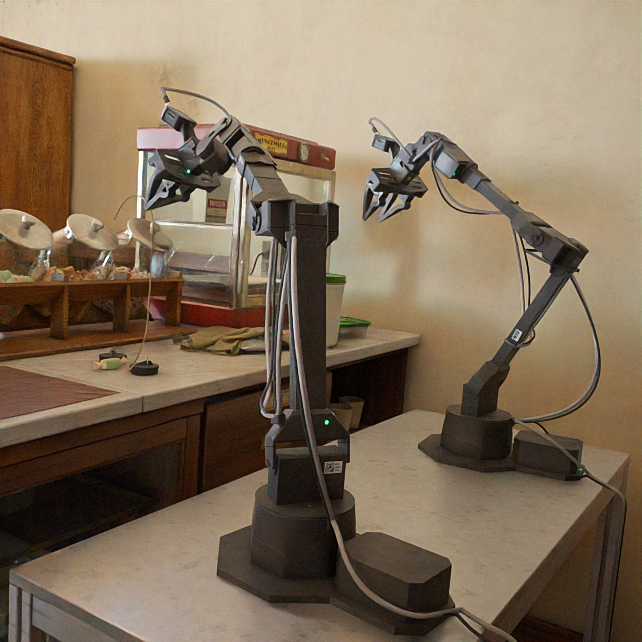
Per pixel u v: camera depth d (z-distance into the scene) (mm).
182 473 1226
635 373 1712
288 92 2172
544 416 1280
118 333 1567
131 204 2553
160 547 898
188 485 1240
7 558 1049
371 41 2015
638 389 1711
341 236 2110
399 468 1264
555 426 1820
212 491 1096
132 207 2552
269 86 2207
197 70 2352
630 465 1732
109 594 779
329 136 2108
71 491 1448
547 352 1818
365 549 810
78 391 1083
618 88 1688
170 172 1140
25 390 1067
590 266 1749
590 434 1776
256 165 1045
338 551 807
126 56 2516
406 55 1963
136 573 829
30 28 2773
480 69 1858
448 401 1969
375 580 767
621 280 1714
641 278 1690
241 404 1333
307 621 753
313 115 2132
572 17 1731
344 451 880
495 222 1865
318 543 823
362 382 2061
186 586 807
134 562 855
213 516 1004
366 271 2075
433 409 1994
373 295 2068
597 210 1731
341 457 874
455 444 1335
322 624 749
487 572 893
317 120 2126
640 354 1703
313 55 2117
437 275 1960
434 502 1115
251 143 1077
